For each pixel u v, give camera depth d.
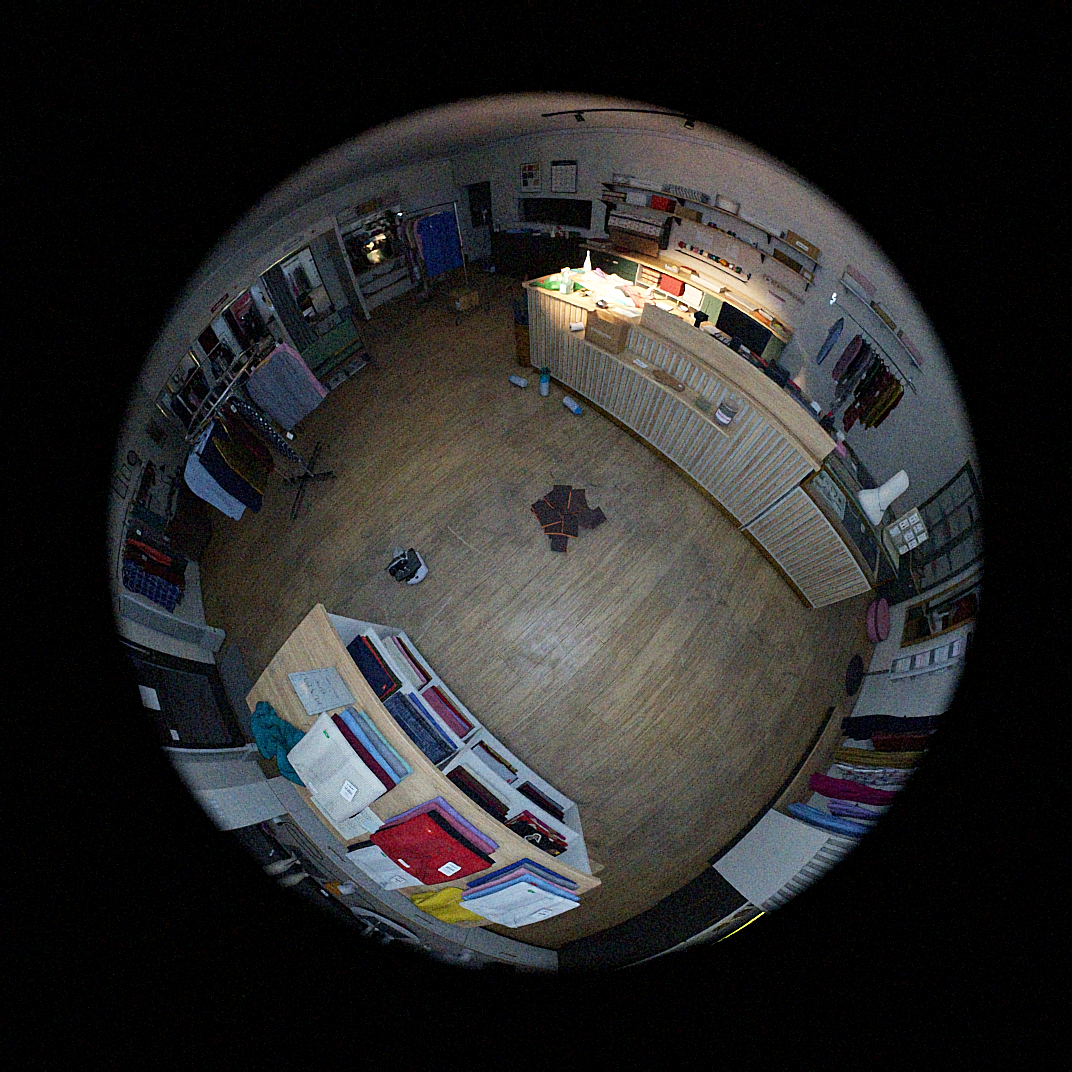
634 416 1.906
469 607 1.661
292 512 1.855
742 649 1.522
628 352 1.480
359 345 2.180
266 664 1.411
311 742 0.459
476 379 2.389
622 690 1.475
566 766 1.303
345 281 2.536
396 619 1.623
